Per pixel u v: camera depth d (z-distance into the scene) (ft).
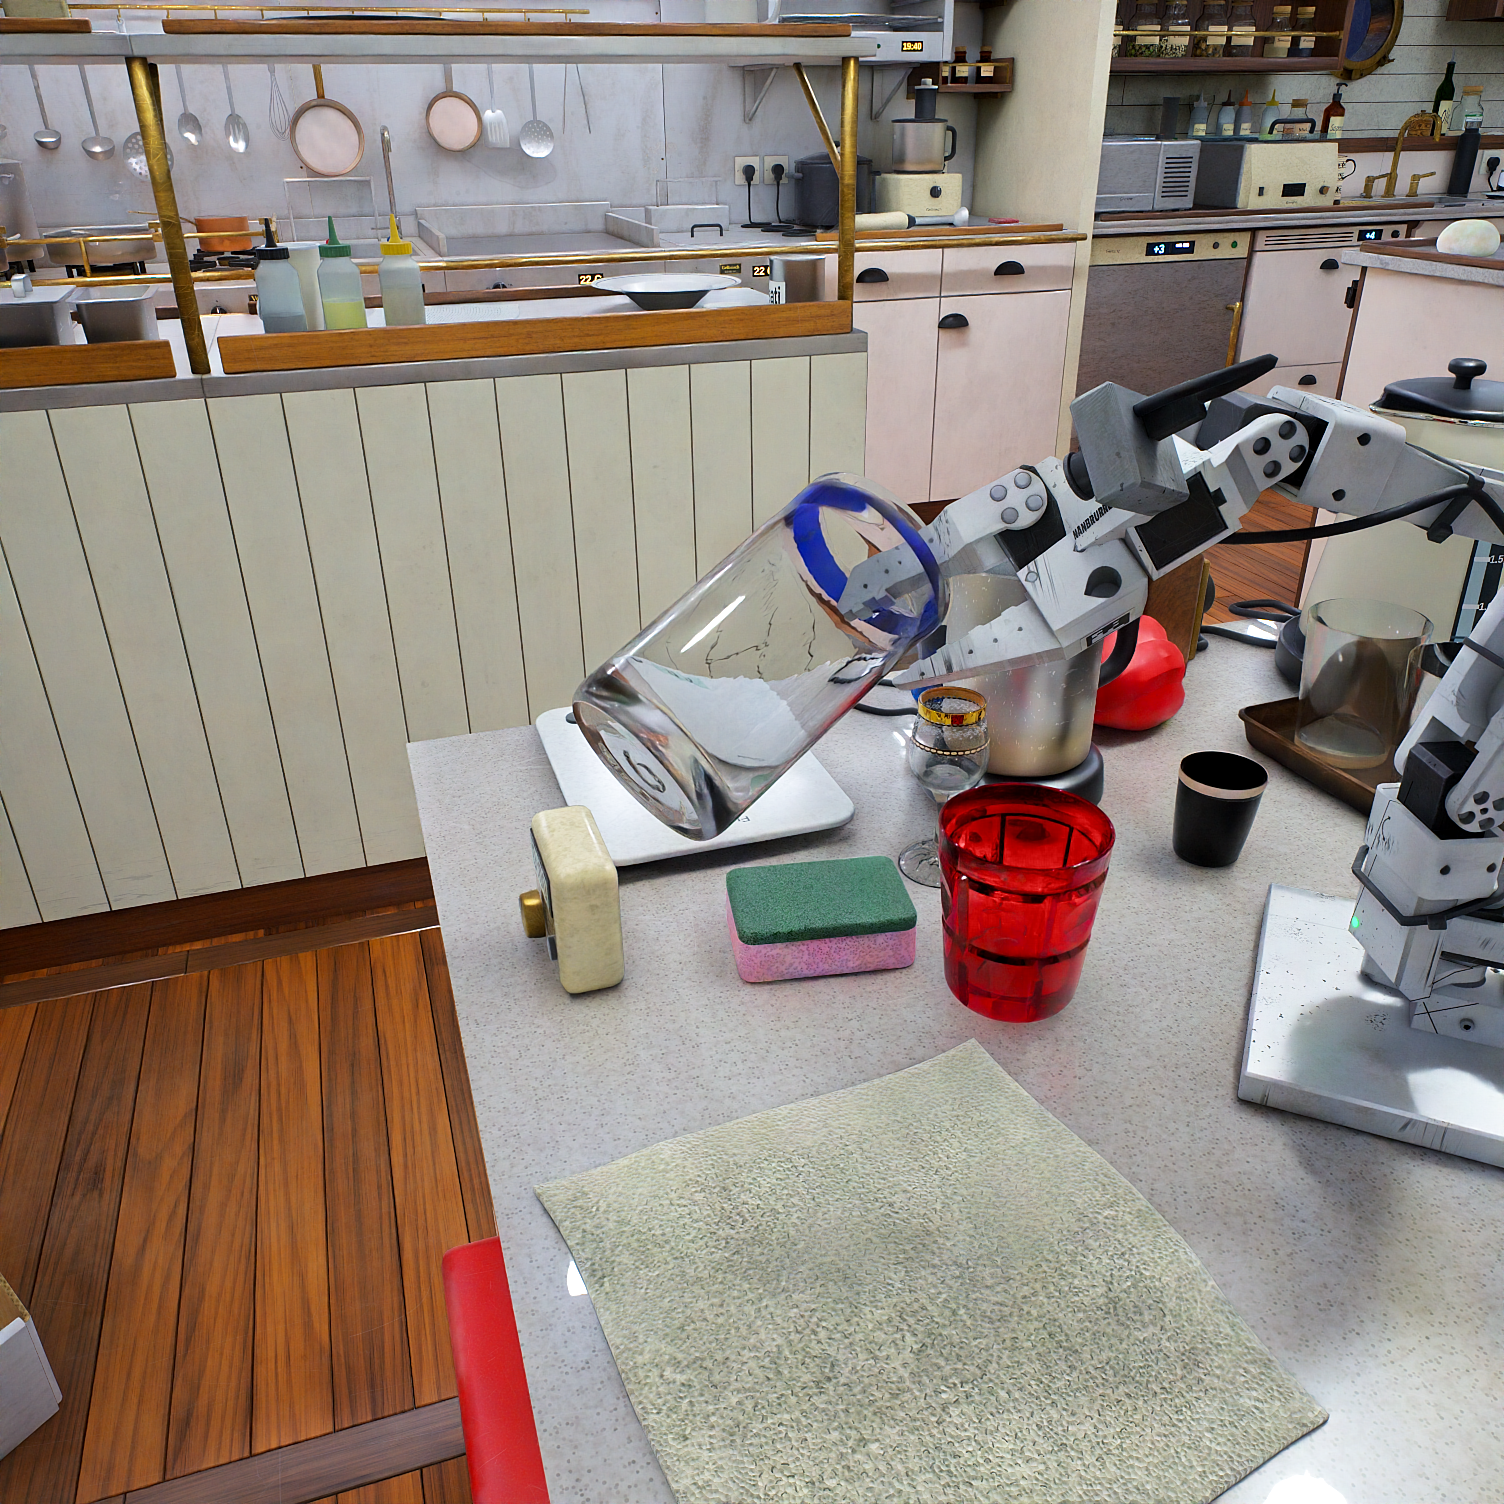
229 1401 4.462
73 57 5.097
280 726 6.492
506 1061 1.973
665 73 12.756
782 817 2.524
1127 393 1.298
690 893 2.389
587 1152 1.798
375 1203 5.264
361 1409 4.428
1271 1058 1.878
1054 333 12.882
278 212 12.213
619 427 6.369
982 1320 1.531
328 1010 6.400
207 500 5.902
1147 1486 1.345
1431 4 15.388
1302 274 13.688
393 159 12.325
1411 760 1.800
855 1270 1.600
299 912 7.066
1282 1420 1.410
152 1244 5.086
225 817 6.614
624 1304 1.555
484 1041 2.016
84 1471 4.237
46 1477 4.220
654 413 6.394
